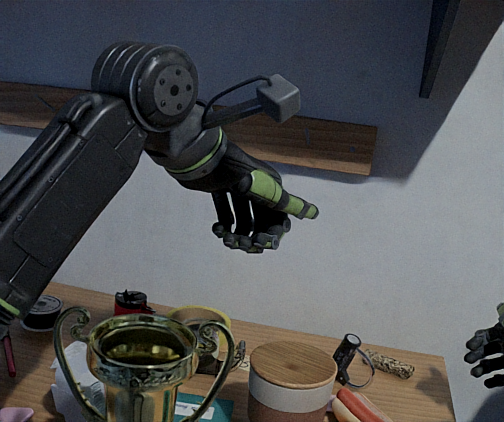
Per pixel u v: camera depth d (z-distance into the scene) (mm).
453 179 824
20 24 902
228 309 947
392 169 839
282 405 575
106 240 962
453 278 858
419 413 723
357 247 878
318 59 823
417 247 858
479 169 812
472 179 818
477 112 794
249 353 833
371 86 817
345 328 913
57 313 837
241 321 928
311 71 829
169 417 434
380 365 817
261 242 558
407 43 792
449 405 745
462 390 898
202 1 836
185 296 957
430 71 718
